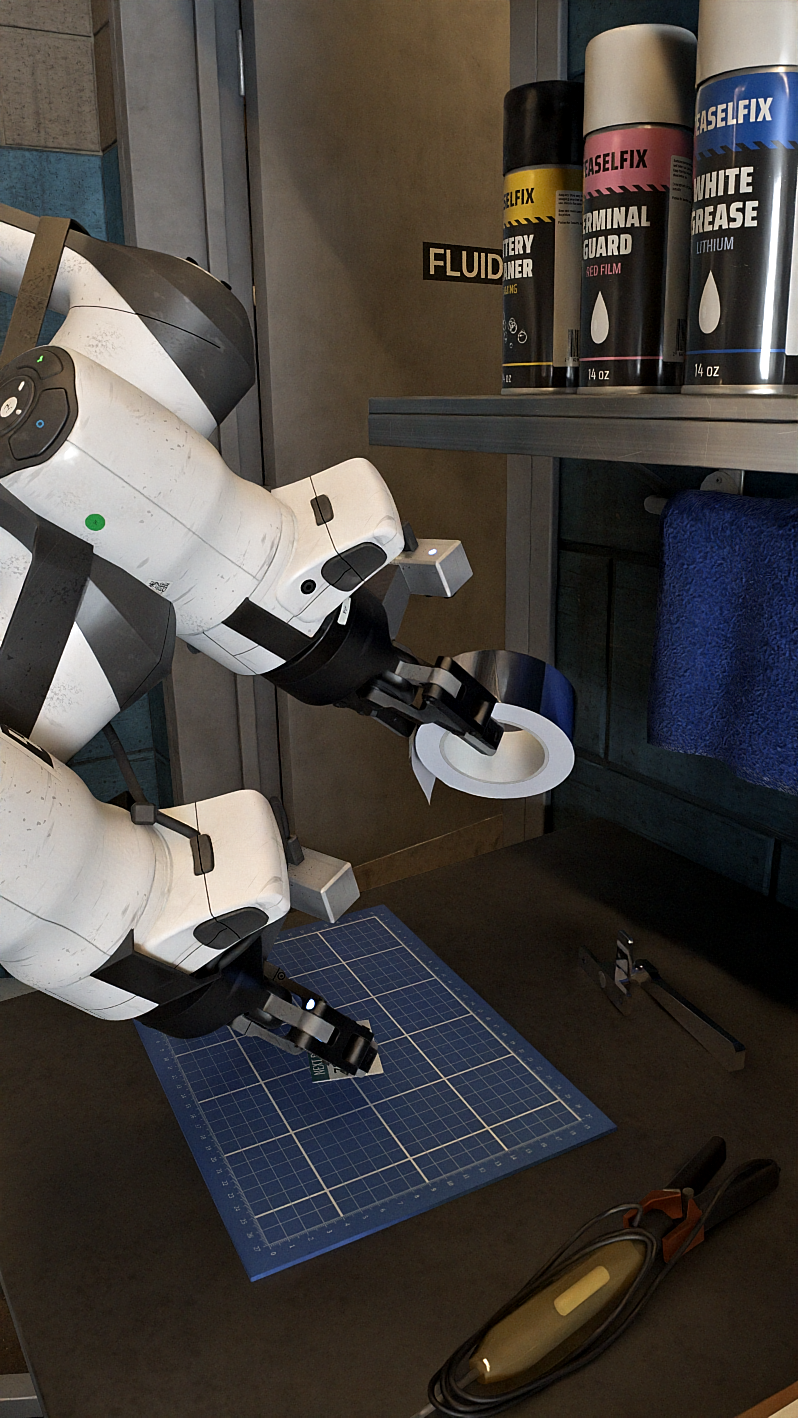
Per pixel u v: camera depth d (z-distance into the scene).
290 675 0.538
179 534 0.447
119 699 0.467
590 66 0.557
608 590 0.924
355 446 2.061
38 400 0.413
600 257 0.578
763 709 0.656
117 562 0.446
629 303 0.576
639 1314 0.446
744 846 0.836
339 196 1.905
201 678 2.037
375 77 1.892
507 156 0.664
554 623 0.988
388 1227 0.499
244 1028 0.526
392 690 0.576
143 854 0.435
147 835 0.447
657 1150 0.546
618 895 0.828
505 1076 0.606
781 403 0.433
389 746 2.306
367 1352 0.431
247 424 1.955
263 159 1.792
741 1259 0.473
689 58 0.543
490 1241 0.489
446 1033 0.649
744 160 0.460
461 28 1.985
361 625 0.543
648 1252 0.454
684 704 0.713
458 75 2.007
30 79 1.779
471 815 2.530
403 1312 0.450
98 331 0.498
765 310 0.476
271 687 2.129
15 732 0.401
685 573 0.689
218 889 0.439
